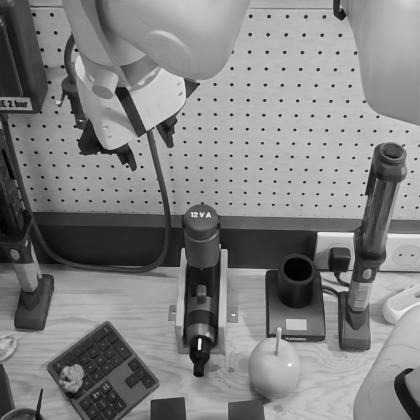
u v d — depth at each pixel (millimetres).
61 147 981
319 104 903
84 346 1005
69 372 937
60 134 963
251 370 924
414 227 1043
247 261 1105
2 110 858
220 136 952
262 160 981
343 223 1051
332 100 898
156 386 961
